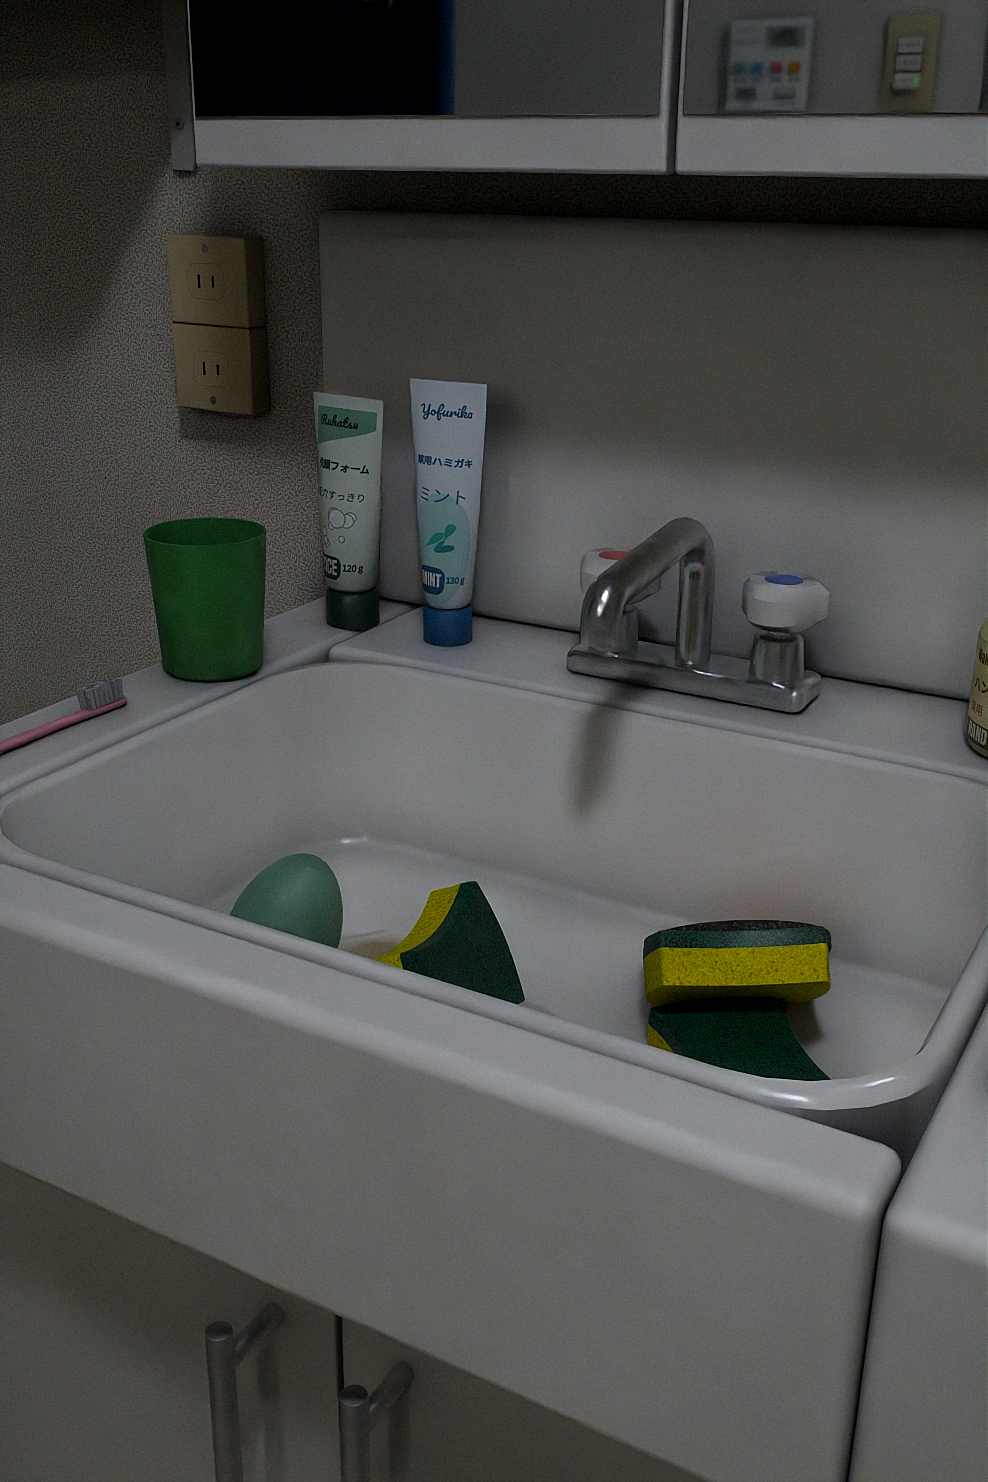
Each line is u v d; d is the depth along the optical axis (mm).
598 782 857
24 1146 653
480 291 925
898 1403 458
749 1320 478
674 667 863
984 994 563
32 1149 650
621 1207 490
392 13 761
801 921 819
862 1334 463
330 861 933
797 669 839
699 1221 475
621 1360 512
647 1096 492
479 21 739
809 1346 469
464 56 748
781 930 710
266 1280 598
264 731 886
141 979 576
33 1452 816
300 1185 568
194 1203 605
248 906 755
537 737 869
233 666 873
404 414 981
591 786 861
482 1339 544
